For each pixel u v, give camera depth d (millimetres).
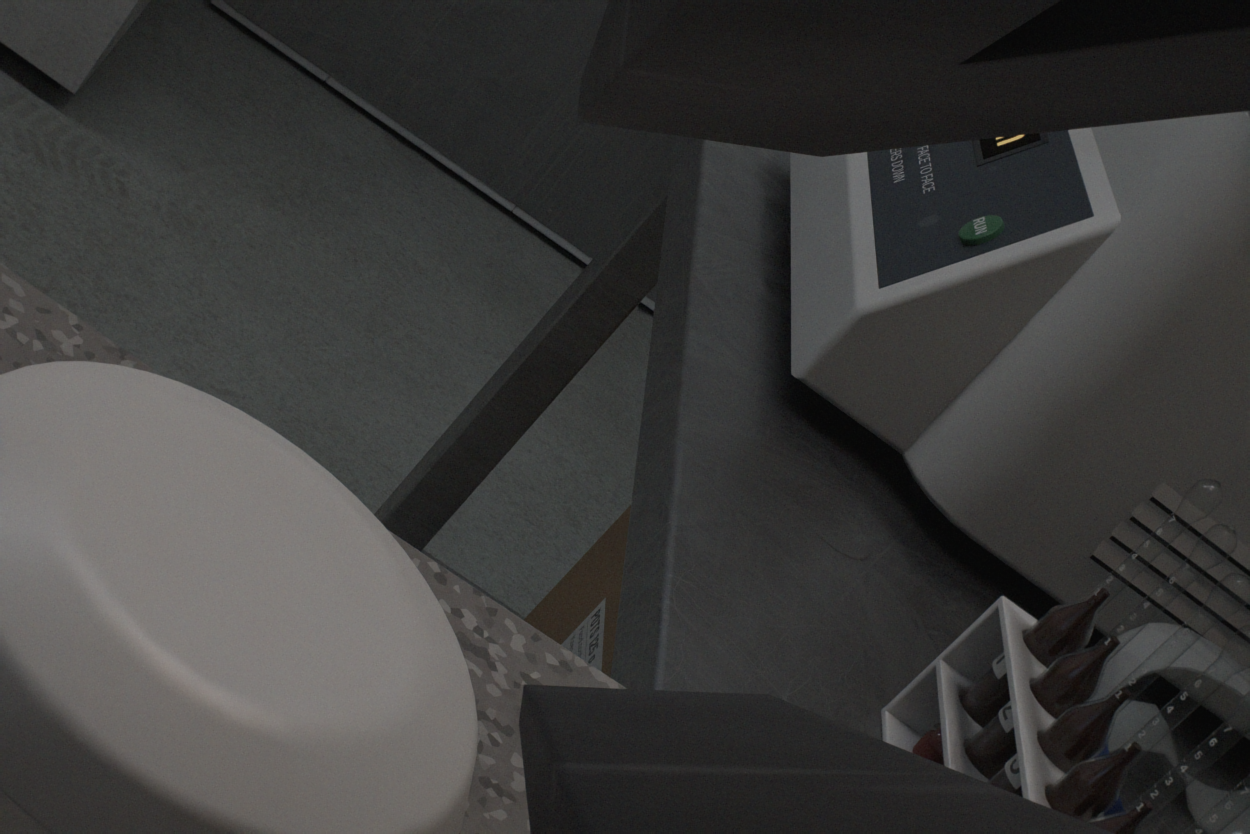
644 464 1150
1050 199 1236
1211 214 1143
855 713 1034
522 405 1688
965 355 1223
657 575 1026
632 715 82
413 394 2309
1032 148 1305
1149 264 1162
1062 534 1224
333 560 205
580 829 68
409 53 2676
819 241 1346
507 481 2304
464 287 2564
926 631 1148
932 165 1341
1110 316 1174
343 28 2663
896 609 1145
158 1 2590
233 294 2221
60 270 2047
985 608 1218
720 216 1395
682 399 1167
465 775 201
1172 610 1239
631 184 2748
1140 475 1205
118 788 172
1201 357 1171
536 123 2714
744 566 1071
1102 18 65
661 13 67
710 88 76
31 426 192
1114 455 1200
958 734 987
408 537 1746
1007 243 1210
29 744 172
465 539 2169
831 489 1202
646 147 2725
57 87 2285
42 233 2072
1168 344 1168
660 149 2725
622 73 75
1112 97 72
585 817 69
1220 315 1159
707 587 1032
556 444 2431
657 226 1616
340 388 2224
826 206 1378
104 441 195
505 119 2713
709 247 1344
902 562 1192
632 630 1009
